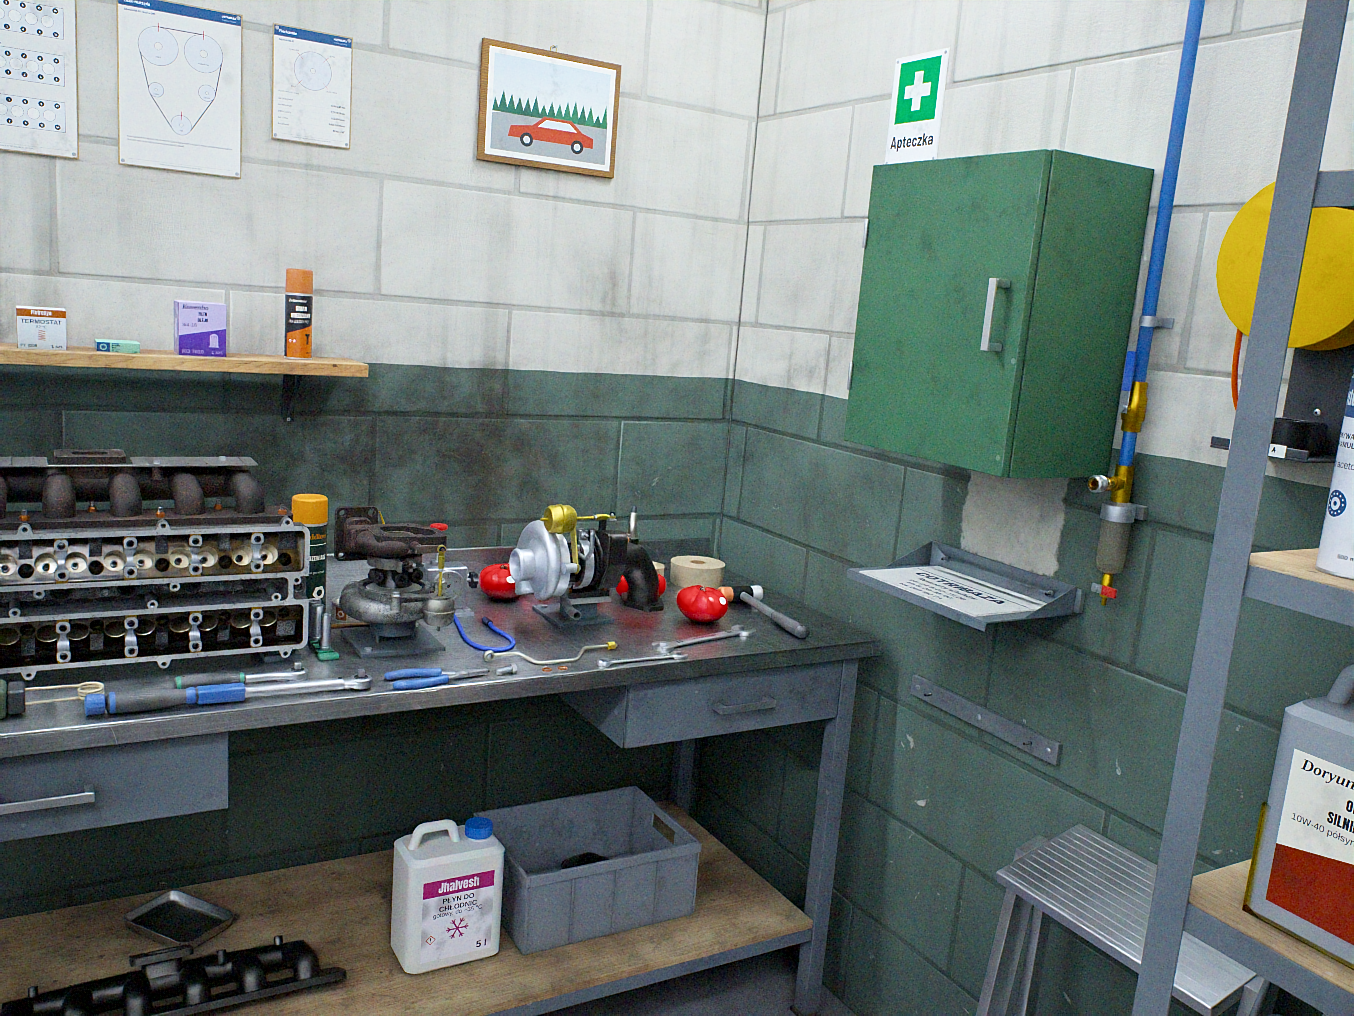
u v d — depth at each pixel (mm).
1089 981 1929
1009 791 2077
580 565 2147
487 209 2439
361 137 2279
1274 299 1080
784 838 2703
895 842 2356
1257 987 1532
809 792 2612
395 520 2475
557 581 2083
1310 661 1583
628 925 2310
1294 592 1073
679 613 2370
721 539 2916
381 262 2349
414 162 2342
